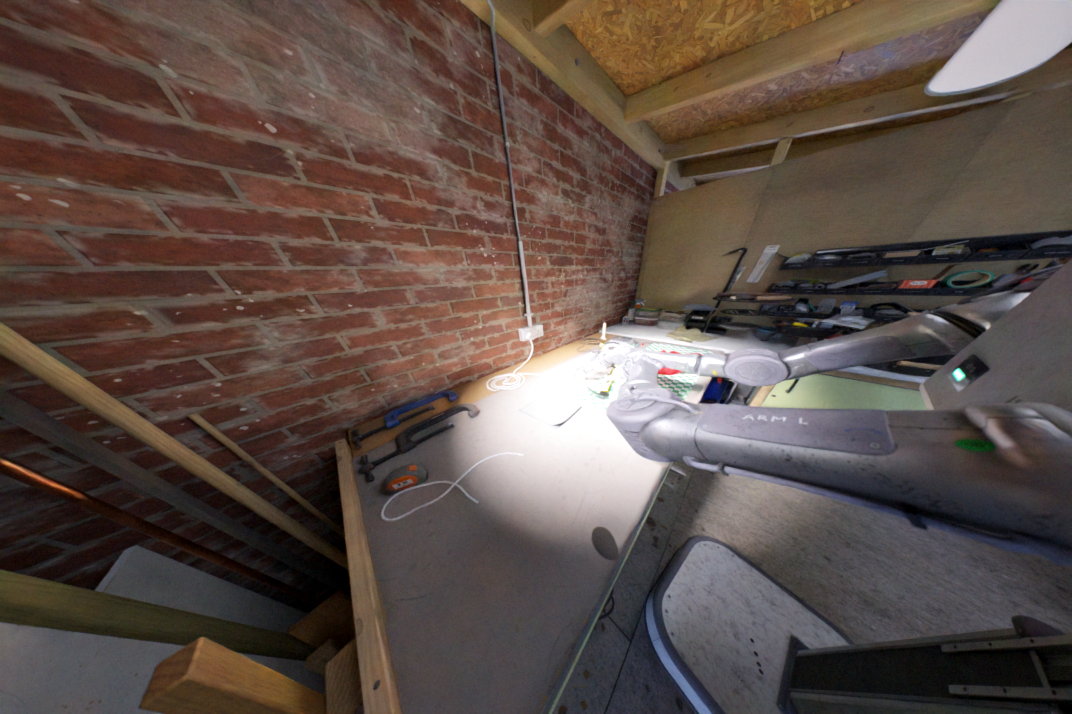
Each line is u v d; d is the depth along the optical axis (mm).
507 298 939
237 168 399
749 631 579
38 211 305
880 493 116
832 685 417
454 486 464
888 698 335
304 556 709
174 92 341
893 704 327
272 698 190
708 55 755
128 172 336
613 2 616
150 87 327
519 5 579
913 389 805
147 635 338
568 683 626
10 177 289
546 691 230
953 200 872
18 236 301
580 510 404
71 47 287
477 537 370
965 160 826
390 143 529
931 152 860
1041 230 794
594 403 738
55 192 308
